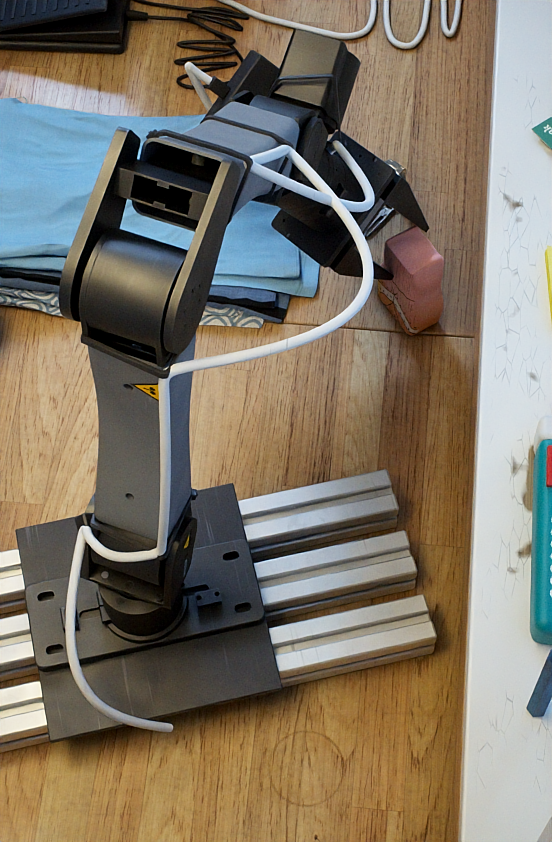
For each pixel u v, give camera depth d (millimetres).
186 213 954
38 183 1463
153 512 1101
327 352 1429
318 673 1267
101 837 1222
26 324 1446
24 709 1237
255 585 1260
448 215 1500
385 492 1324
